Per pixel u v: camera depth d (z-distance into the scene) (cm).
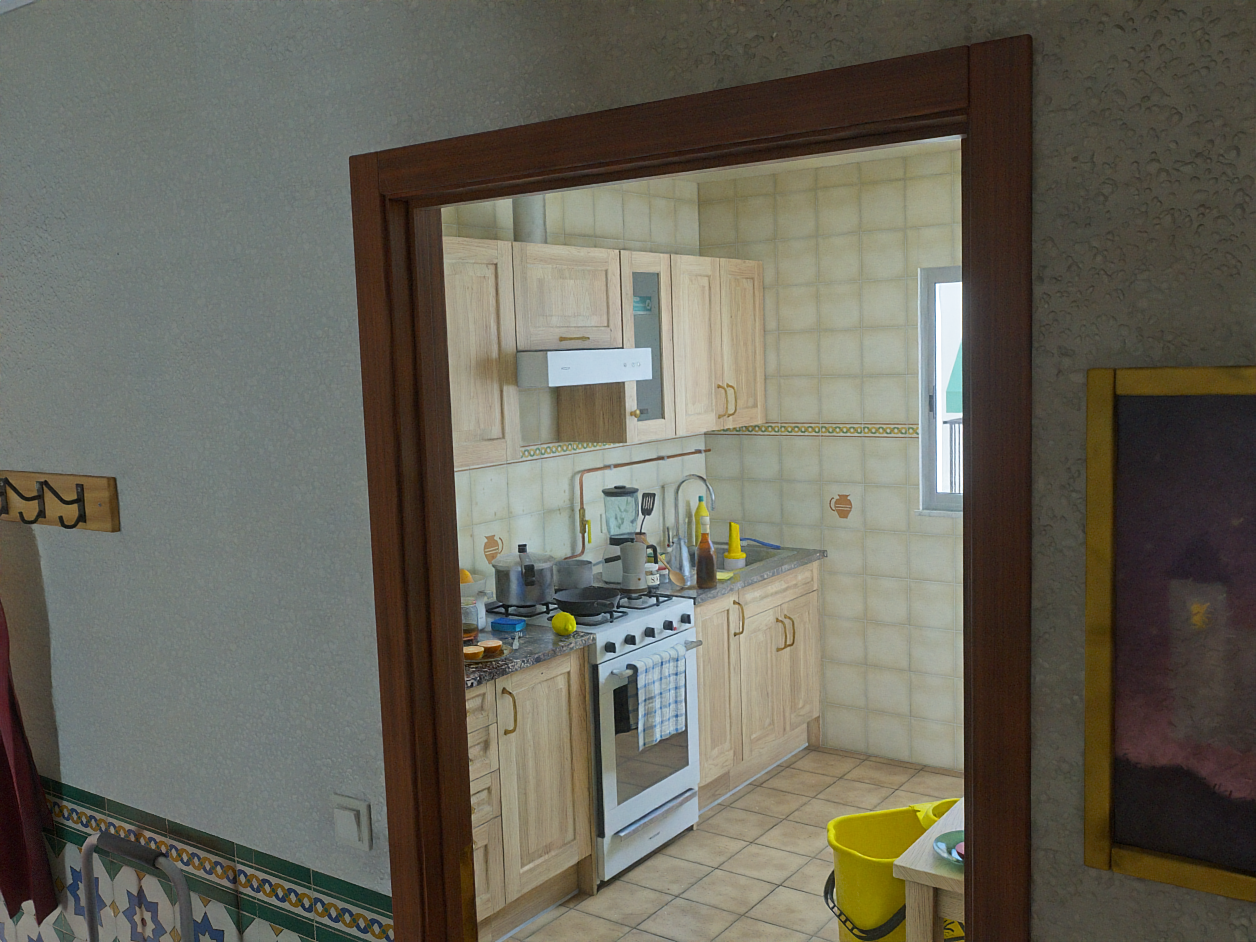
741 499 543.5
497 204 429.7
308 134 173.4
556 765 375.4
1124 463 111.5
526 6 147.7
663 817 421.6
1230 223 104.9
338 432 176.6
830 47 124.9
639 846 409.7
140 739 217.2
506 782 355.7
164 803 214.8
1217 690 108.9
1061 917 120.5
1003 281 115.8
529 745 364.1
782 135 128.7
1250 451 105.2
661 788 418.0
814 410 517.1
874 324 496.7
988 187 115.7
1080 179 111.8
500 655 359.3
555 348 407.2
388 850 180.1
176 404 199.6
